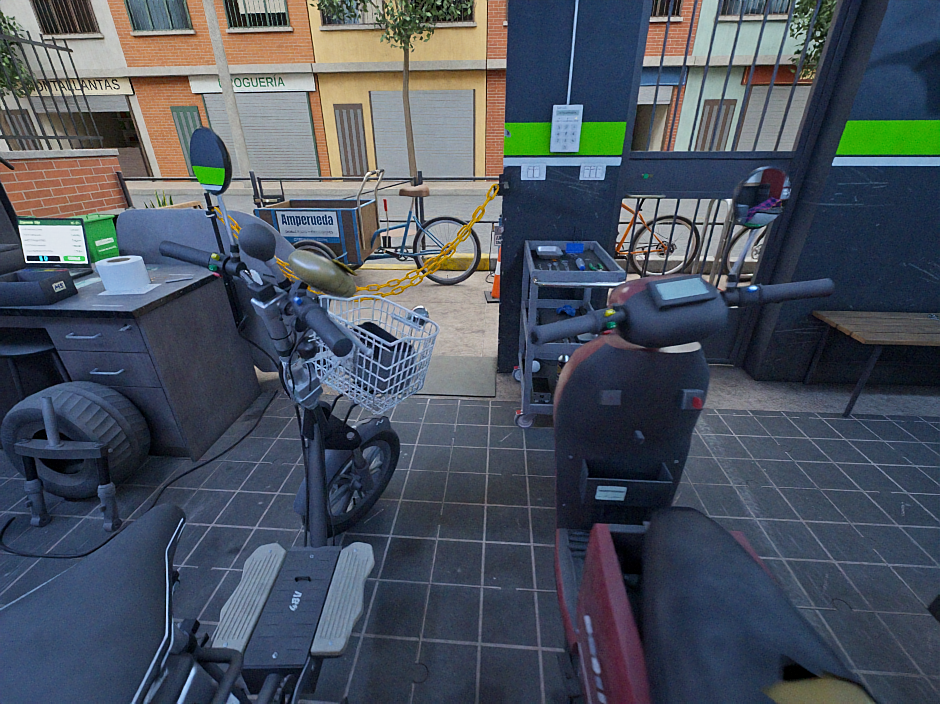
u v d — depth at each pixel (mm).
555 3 1704
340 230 3553
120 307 1496
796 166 2044
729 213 3617
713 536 673
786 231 2180
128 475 1674
